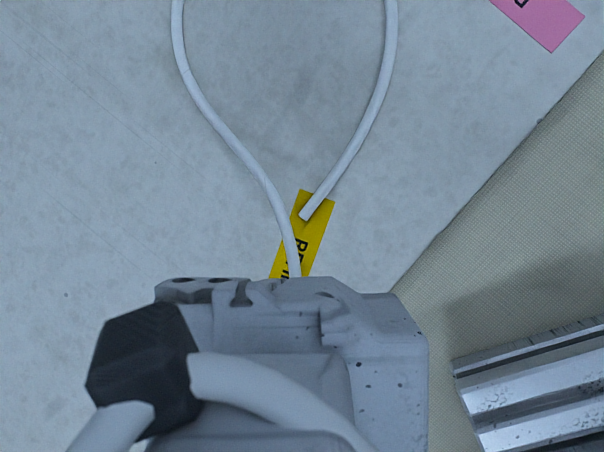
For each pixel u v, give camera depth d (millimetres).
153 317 52
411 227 211
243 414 53
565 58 190
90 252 242
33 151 239
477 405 186
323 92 209
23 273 251
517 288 206
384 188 211
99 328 248
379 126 207
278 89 213
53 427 263
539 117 195
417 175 207
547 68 192
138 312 54
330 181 209
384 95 201
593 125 191
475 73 197
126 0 219
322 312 99
